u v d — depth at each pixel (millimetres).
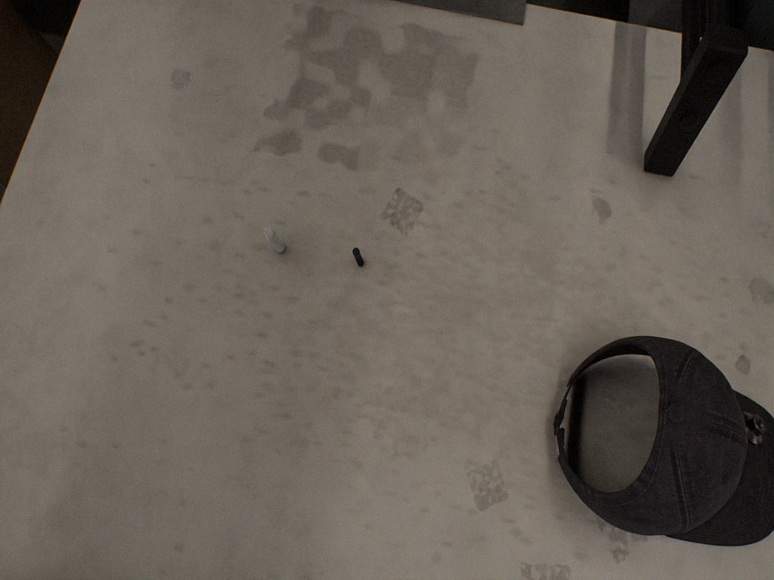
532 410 483
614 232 533
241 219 519
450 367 490
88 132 536
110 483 452
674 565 455
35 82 1331
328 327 495
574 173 548
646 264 525
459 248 521
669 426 361
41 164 525
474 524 456
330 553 446
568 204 538
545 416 483
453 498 461
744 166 558
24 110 1324
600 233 532
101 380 474
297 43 574
